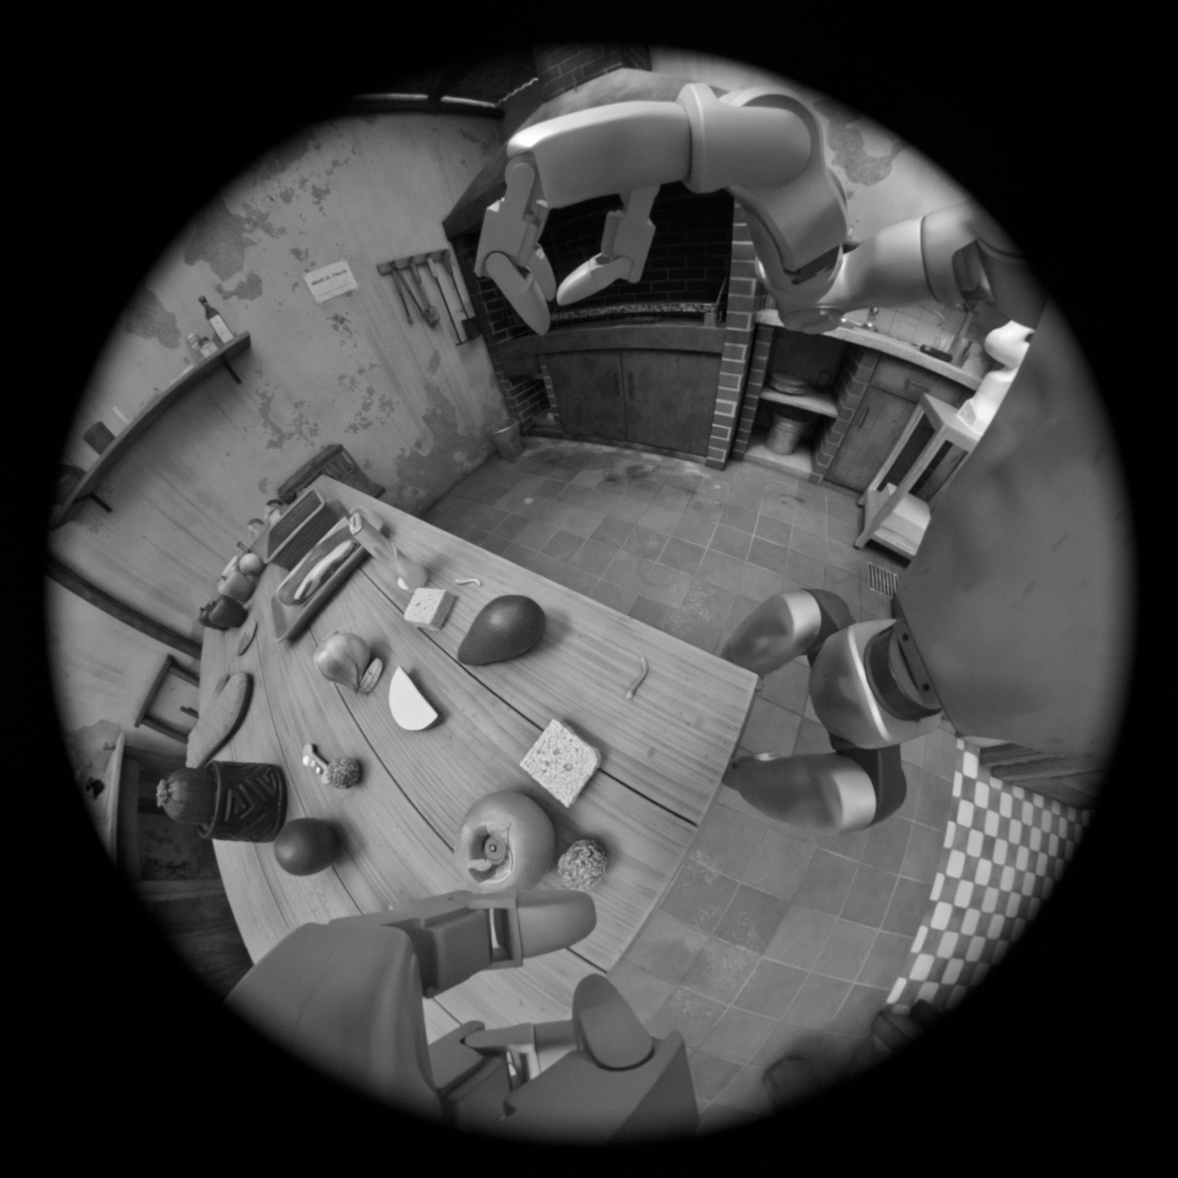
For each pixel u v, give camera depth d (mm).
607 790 200
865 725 180
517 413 2051
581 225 1059
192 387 397
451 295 1189
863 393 863
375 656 309
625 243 93
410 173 495
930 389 627
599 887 157
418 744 240
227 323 392
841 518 1221
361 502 580
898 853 440
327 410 1001
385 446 1384
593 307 1334
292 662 328
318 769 215
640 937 506
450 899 66
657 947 480
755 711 829
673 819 179
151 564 458
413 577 341
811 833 576
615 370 1391
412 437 1510
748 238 558
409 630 323
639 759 210
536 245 115
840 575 1041
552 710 245
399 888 159
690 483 1529
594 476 1704
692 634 1025
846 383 951
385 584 382
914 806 500
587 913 71
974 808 389
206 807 113
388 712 263
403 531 454
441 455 1755
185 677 633
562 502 1599
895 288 78
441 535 421
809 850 549
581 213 985
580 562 1313
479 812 159
